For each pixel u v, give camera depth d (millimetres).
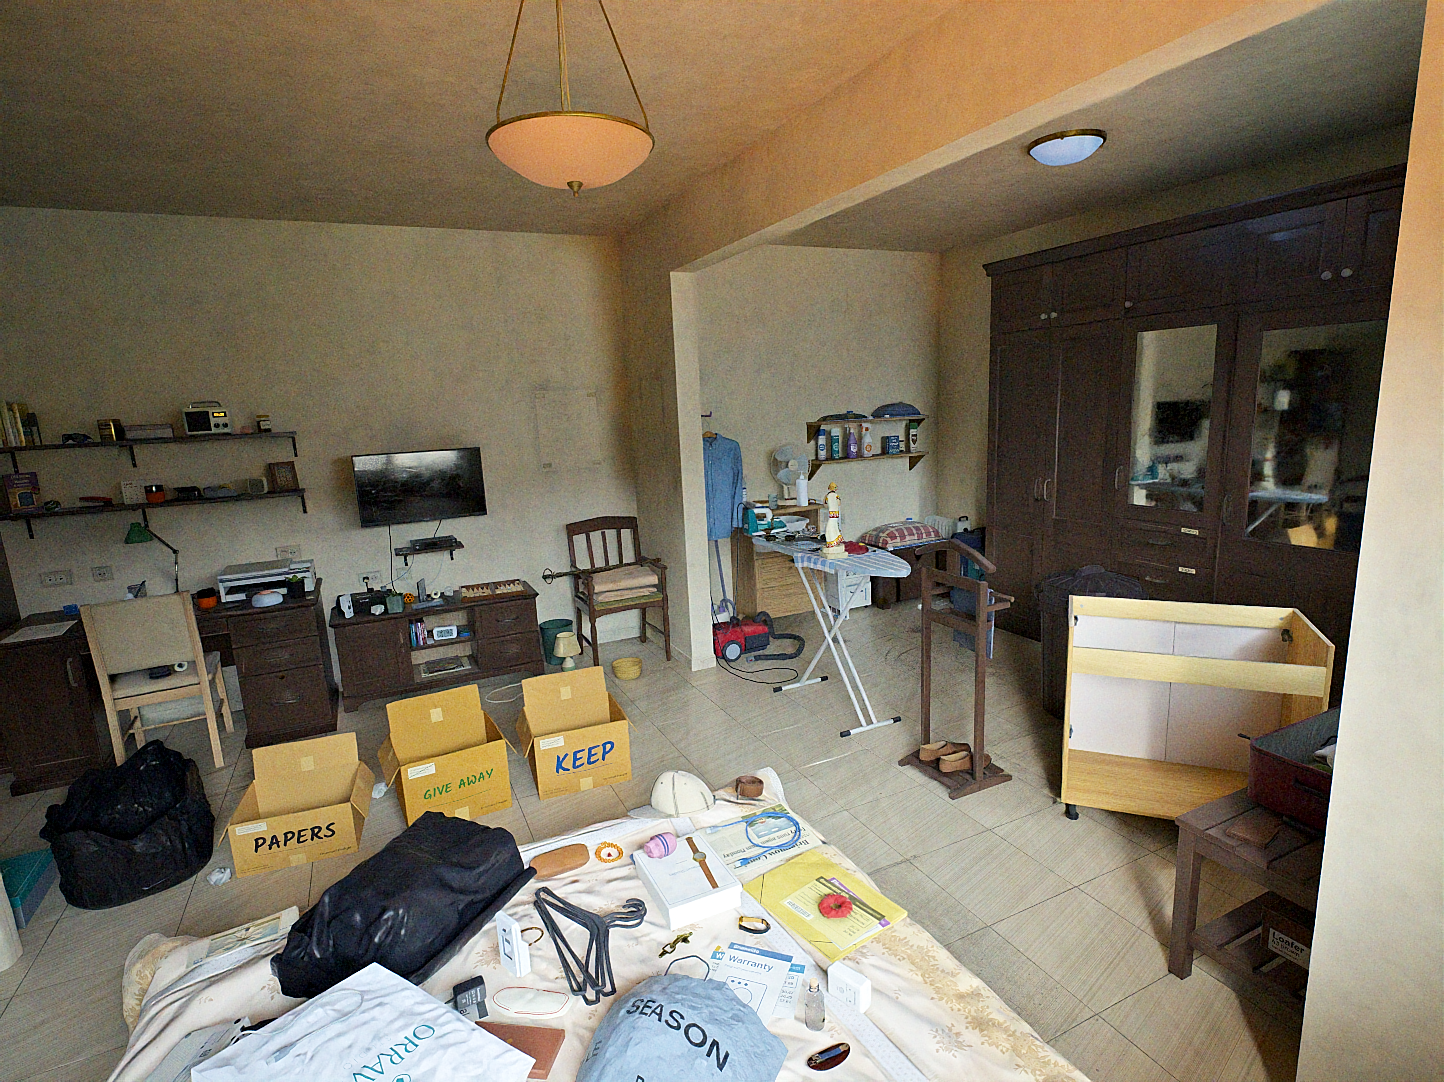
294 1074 1236
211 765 3819
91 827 2909
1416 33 2536
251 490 4281
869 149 2633
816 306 5830
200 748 4025
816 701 4265
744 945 1697
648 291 4706
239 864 2861
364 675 4433
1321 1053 1649
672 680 4686
